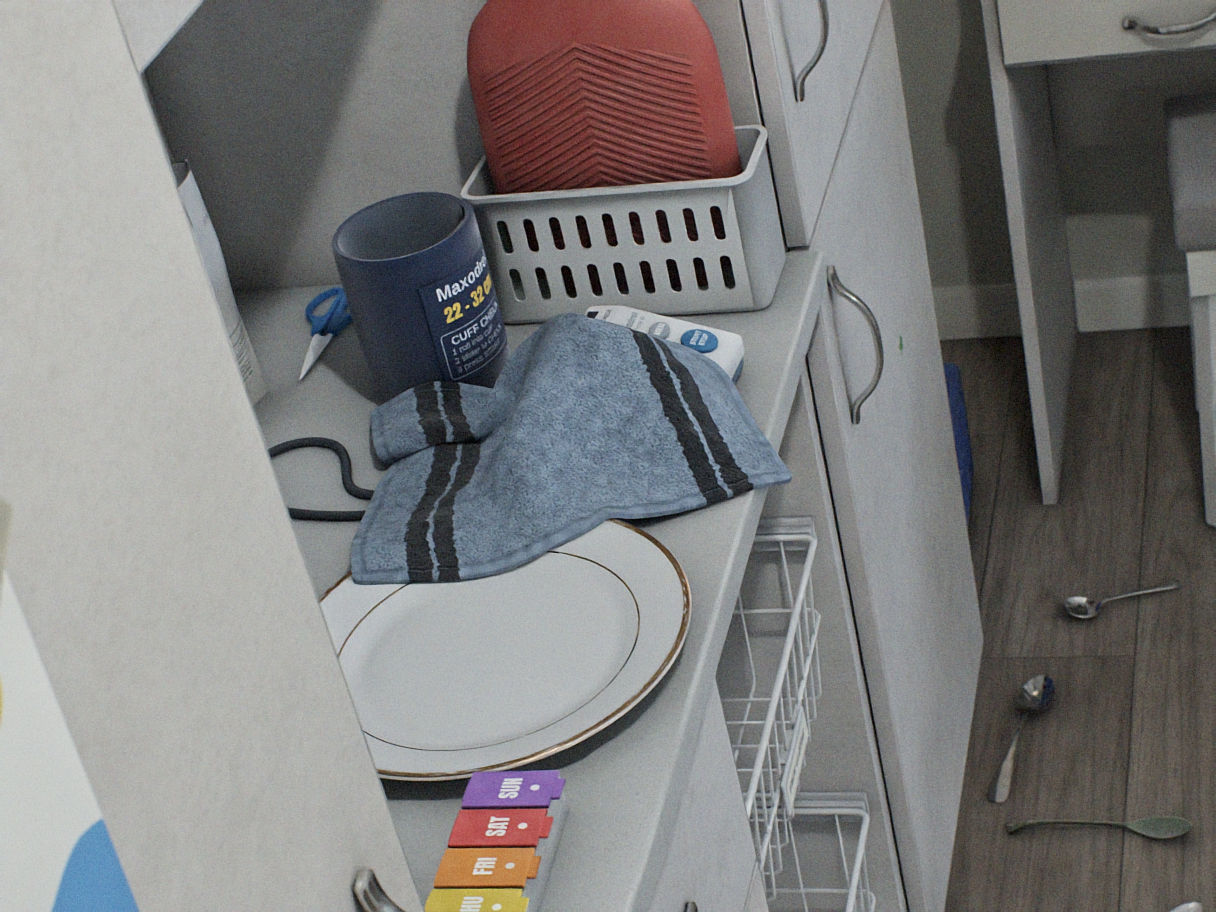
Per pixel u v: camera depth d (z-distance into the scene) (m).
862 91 2.092
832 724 2.105
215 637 0.839
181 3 1.140
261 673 0.874
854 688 2.075
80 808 0.742
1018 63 2.646
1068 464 3.075
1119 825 2.494
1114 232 3.248
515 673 1.457
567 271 1.823
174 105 1.901
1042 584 2.877
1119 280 3.280
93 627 0.757
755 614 2.051
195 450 0.830
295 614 0.904
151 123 0.808
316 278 1.970
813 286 1.798
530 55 1.712
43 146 0.739
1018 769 2.611
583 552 1.537
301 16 1.826
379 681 1.479
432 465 1.669
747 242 1.743
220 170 1.928
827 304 1.905
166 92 1.895
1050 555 2.921
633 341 1.610
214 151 1.918
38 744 0.719
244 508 0.866
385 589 1.548
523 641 1.482
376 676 1.484
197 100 1.893
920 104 3.201
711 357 1.668
